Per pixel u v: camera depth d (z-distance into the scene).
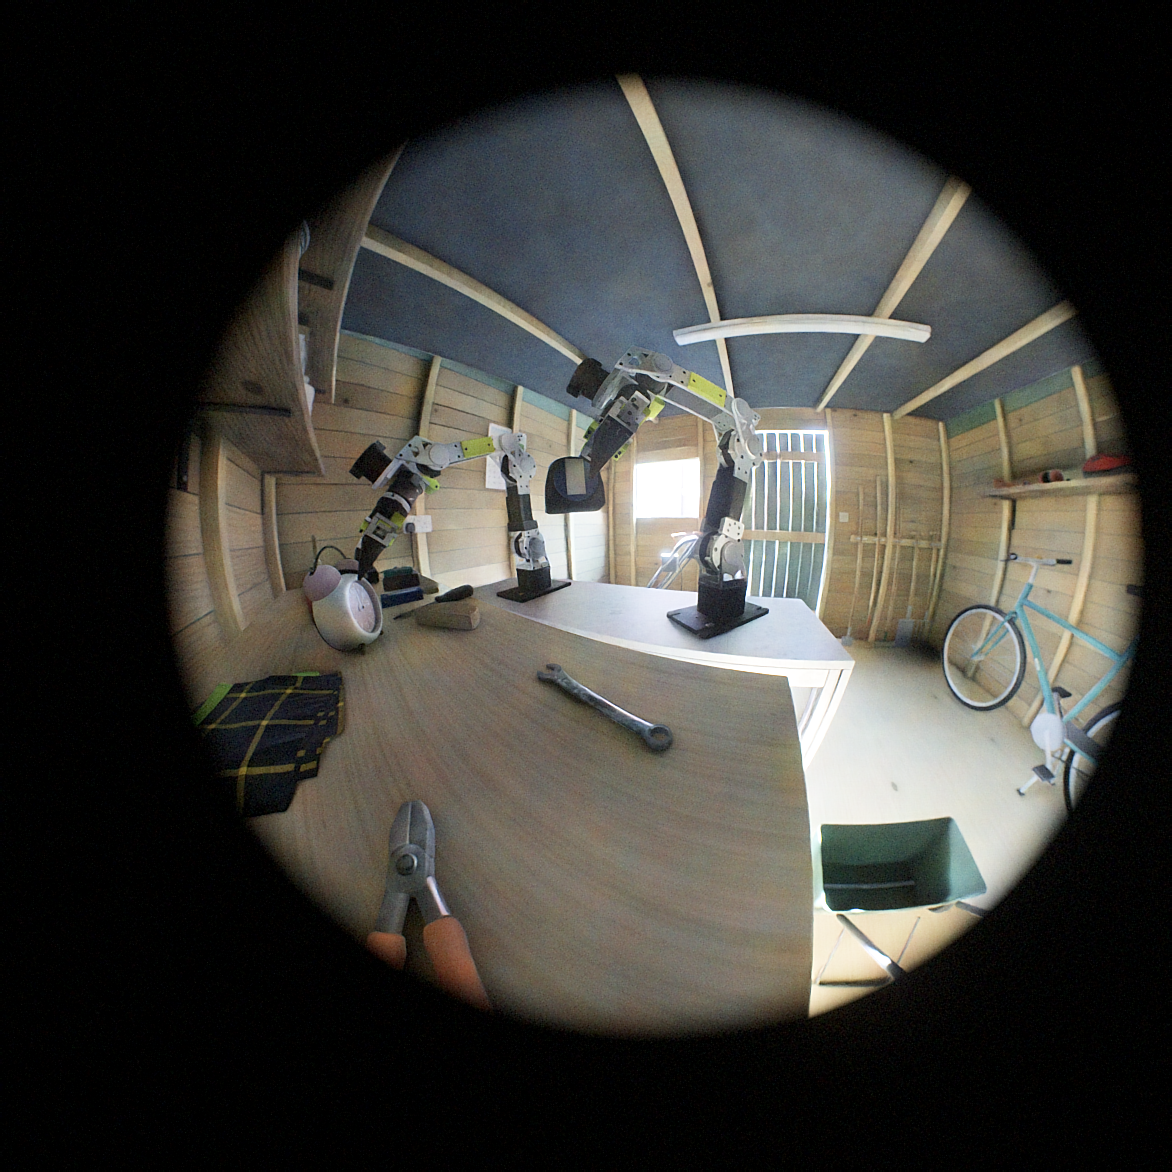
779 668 0.304
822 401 1.373
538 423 1.484
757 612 0.464
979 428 0.698
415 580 0.504
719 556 0.418
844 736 0.783
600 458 0.243
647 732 0.151
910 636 1.379
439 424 0.843
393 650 0.206
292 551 0.310
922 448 1.223
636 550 2.487
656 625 0.437
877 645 1.536
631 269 0.501
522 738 0.139
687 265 0.481
